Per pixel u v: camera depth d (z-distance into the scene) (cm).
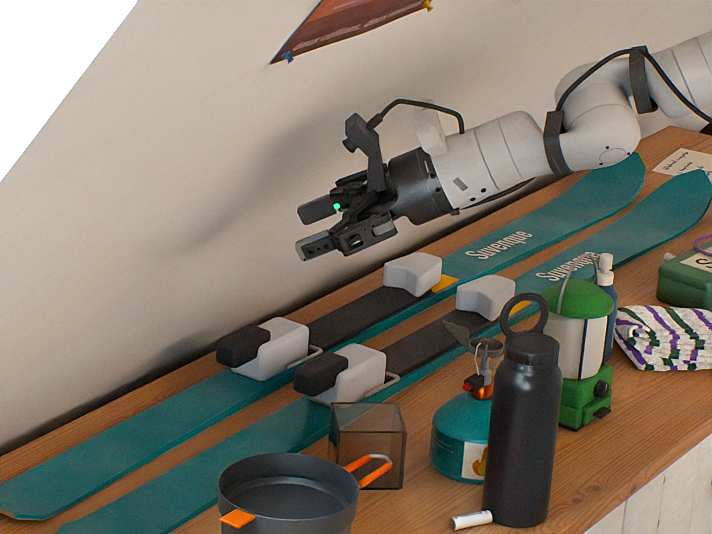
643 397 264.1
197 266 234.8
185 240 221.0
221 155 201.9
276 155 215.9
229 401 252.9
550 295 252.0
